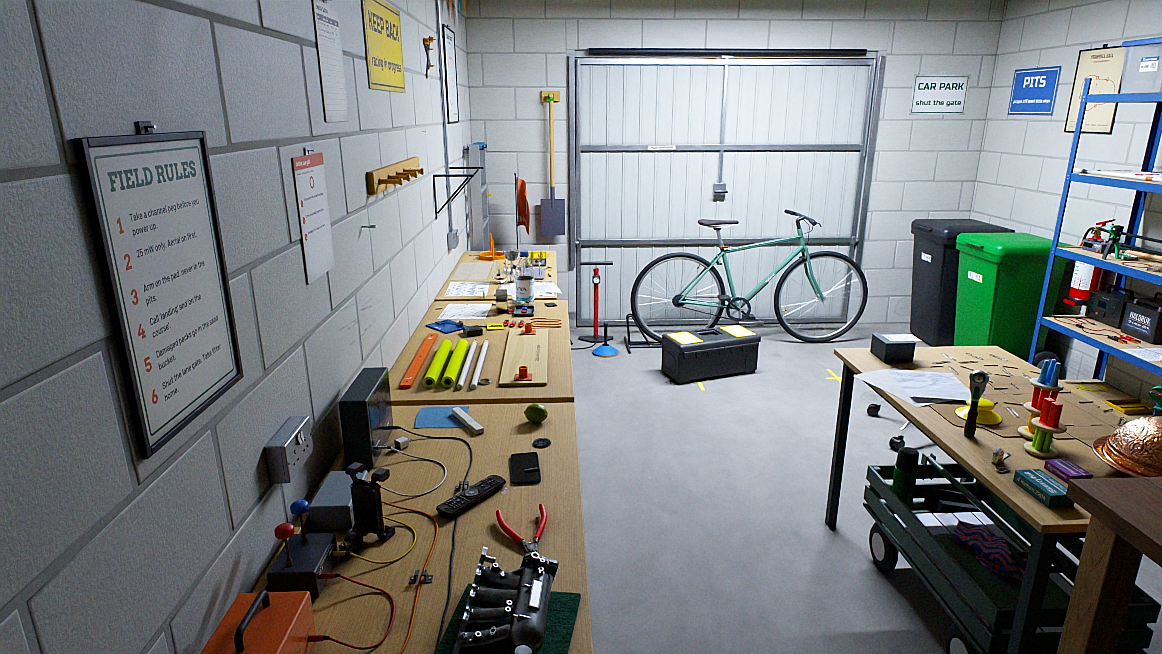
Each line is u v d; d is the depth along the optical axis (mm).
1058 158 4390
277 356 1474
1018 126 4762
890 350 2510
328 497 1528
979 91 5057
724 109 5025
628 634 2263
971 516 2480
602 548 2707
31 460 782
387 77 2468
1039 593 1625
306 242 1643
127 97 967
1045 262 4122
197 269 1137
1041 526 1539
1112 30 3950
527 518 1562
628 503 3017
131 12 980
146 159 998
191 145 1123
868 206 5272
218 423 1214
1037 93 4561
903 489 2509
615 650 2196
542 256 4311
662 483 3178
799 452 3466
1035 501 1629
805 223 5329
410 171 2626
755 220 5304
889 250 5384
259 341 1389
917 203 5283
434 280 3398
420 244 3054
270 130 1456
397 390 2276
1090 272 3959
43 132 806
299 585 1286
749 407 3991
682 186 5200
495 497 1647
